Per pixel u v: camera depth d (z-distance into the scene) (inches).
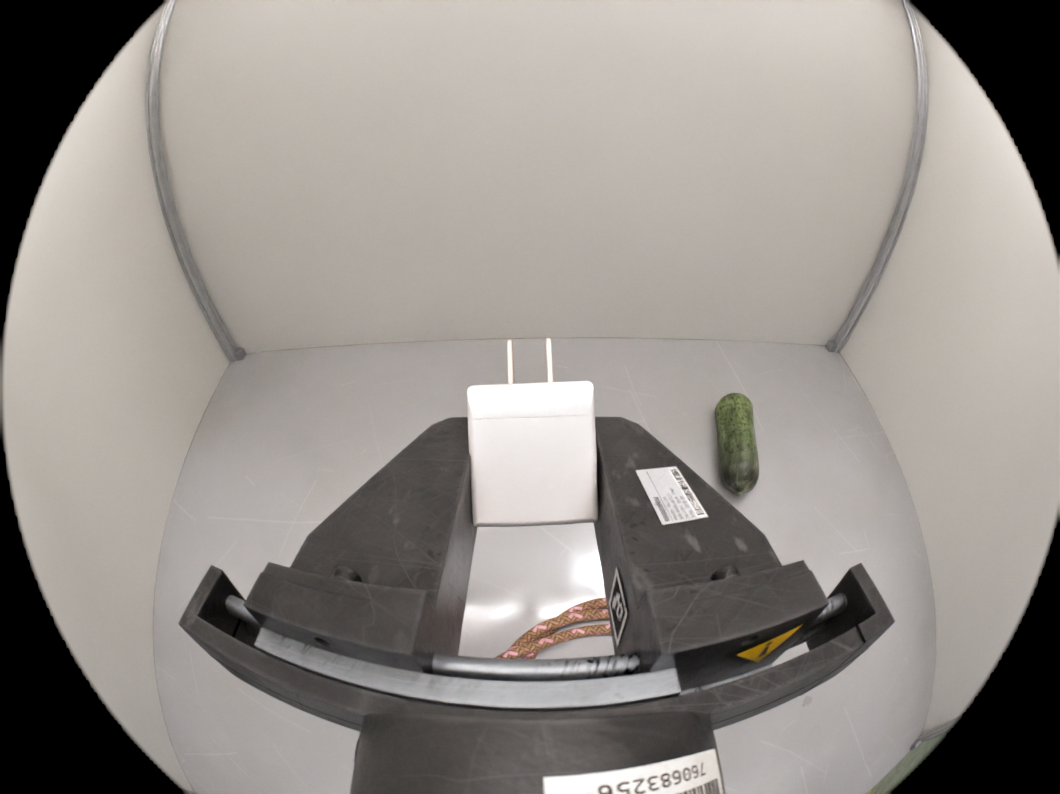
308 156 12.62
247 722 6.50
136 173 7.09
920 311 13.85
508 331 22.16
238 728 5.94
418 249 17.55
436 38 9.46
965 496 8.84
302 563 2.39
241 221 14.19
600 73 11.20
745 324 22.25
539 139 13.68
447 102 11.97
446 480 3.54
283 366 20.75
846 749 4.65
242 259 16.00
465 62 10.58
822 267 18.34
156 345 12.80
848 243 16.63
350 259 17.46
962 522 8.54
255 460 16.08
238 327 19.69
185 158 9.74
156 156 7.99
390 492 3.34
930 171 8.80
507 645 11.66
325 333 21.12
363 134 12.47
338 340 21.67
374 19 8.00
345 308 19.86
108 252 6.98
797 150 12.77
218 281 16.65
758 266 18.73
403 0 7.53
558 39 9.94
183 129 8.23
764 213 16.03
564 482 3.90
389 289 19.23
